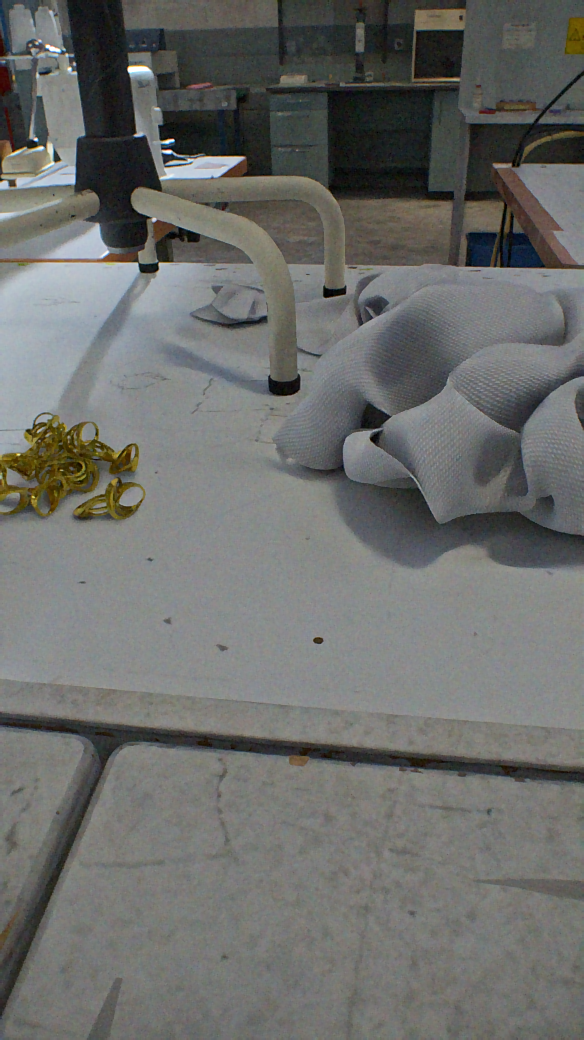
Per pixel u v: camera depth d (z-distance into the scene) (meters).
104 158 0.698
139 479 0.536
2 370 0.726
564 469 0.405
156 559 0.452
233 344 0.772
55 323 0.847
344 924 0.250
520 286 0.535
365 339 0.502
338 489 0.518
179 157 2.039
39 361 0.744
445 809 0.287
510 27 3.306
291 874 0.266
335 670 0.369
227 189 0.781
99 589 0.428
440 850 0.272
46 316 0.870
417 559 0.446
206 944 0.245
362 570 0.438
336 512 0.493
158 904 0.257
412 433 0.431
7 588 0.431
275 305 0.616
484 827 0.280
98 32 0.652
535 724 0.337
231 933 0.248
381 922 0.250
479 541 0.461
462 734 0.325
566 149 3.546
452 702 0.349
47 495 0.520
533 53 3.348
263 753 0.331
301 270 1.018
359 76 5.531
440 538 0.464
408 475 0.438
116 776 0.303
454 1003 0.227
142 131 1.695
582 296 0.585
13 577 0.440
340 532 0.472
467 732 0.326
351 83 5.520
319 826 0.282
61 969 0.238
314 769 0.304
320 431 0.508
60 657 0.381
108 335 0.806
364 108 5.940
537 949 0.241
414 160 6.151
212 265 1.052
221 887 0.262
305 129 5.507
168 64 5.664
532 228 1.337
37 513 0.488
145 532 0.477
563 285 0.934
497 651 0.378
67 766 0.308
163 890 0.261
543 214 1.391
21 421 0.624
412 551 0.453
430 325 0.525
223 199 0.788
